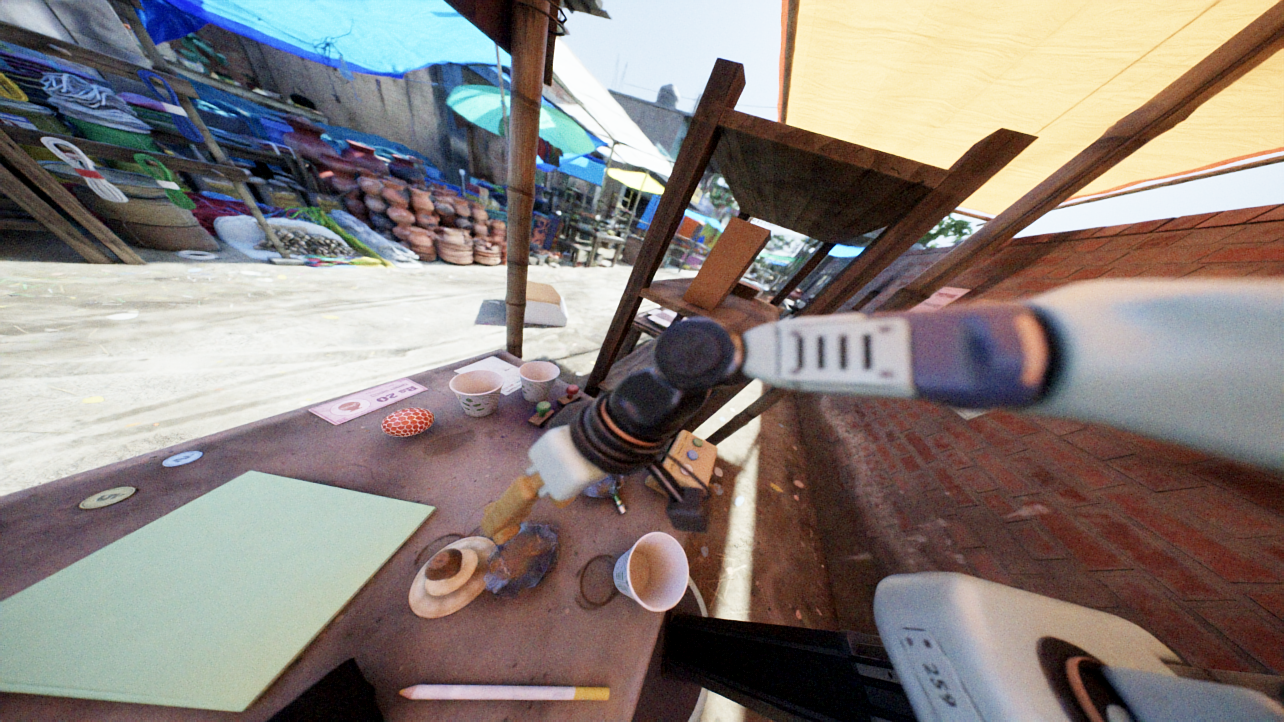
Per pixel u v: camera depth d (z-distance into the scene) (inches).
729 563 40.62
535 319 85.42
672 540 12.14
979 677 5.56
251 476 11.45
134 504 9.92
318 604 9.15
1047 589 25.54
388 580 10.38
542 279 129.33
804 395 99.30
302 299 60.17
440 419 17.17
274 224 72.40
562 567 12.56
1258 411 2.03
